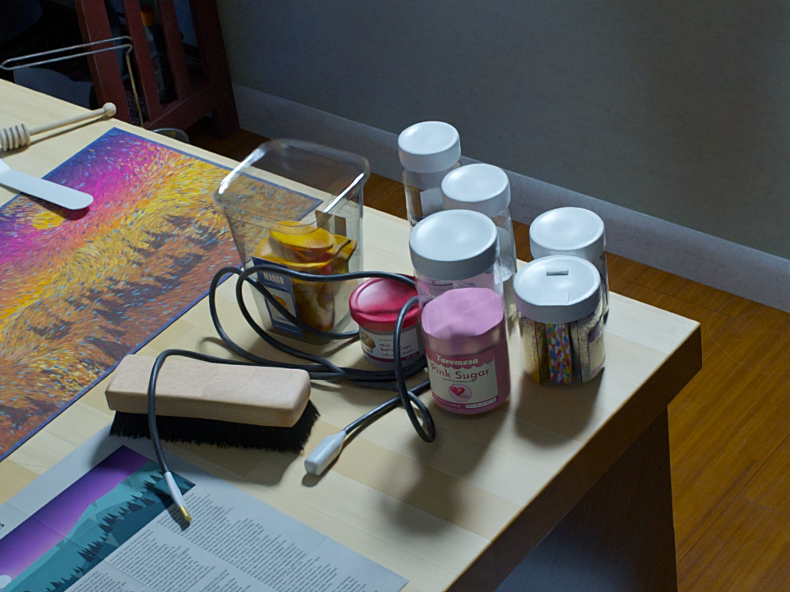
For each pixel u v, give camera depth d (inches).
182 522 56.64
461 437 58.17
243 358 62.27
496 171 60.27
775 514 106.09
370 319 59.77
